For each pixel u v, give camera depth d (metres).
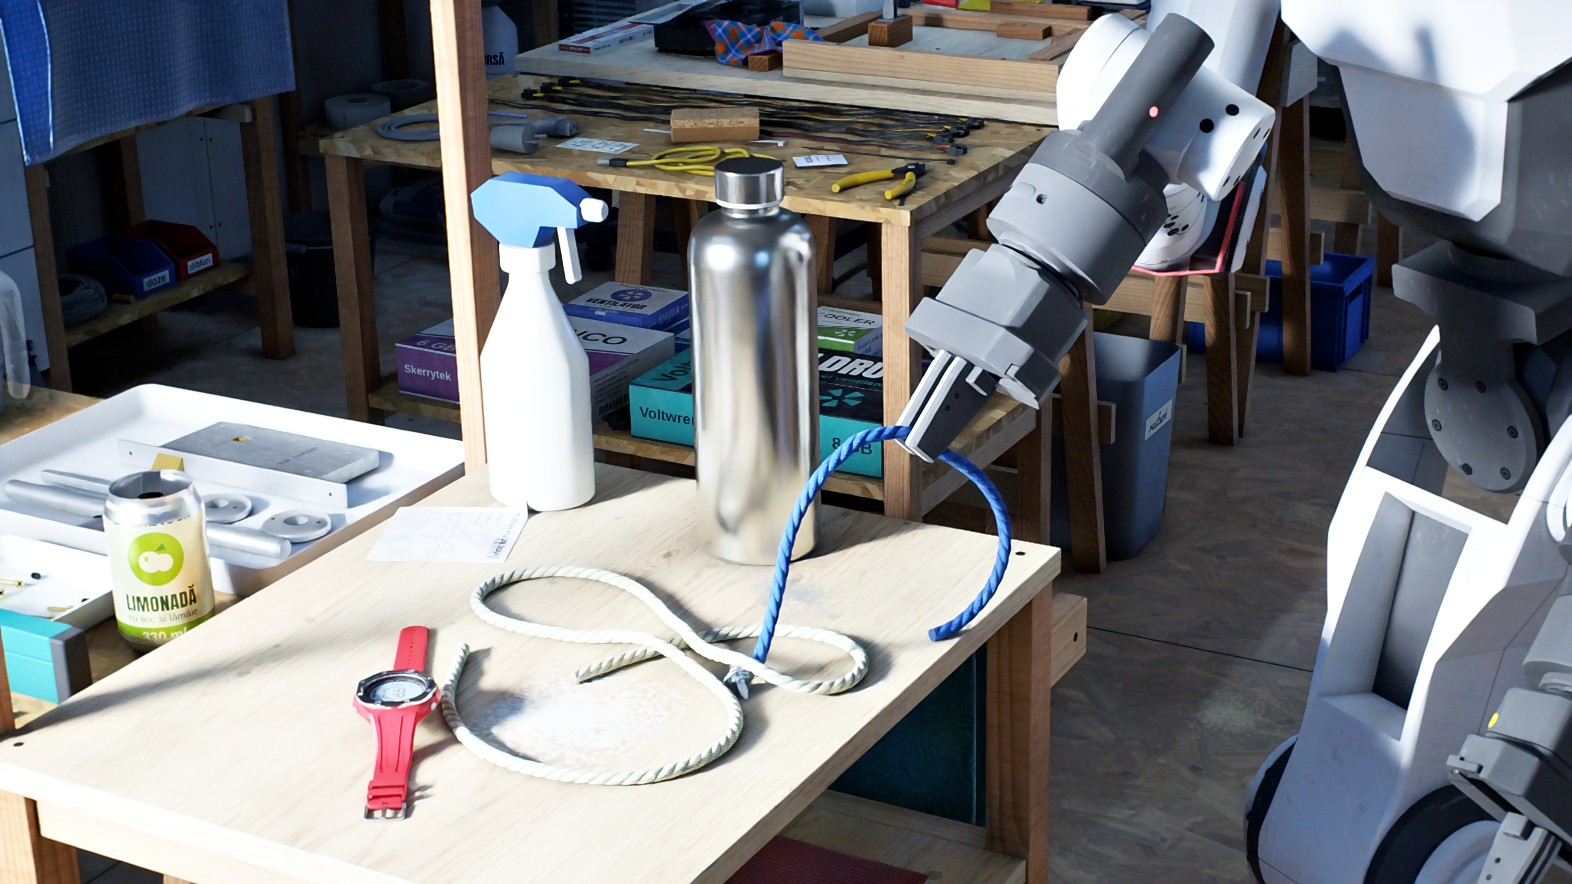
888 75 3.253
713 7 3.591
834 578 1.620
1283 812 1.764
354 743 1.418
